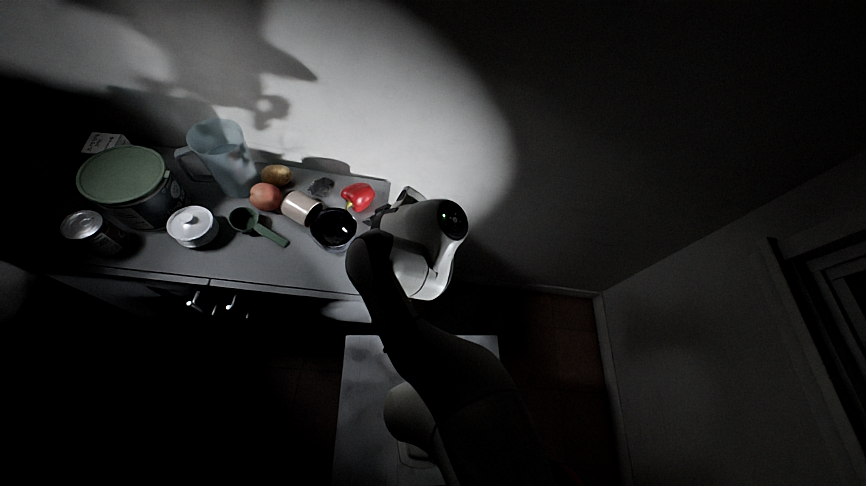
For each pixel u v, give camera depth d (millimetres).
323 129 942
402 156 1022
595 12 641
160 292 940
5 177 1237
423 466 915
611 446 1633
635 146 934
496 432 366
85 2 676
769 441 1020
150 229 886
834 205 948
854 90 752
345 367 1000
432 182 1125
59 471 1237
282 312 1057
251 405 1439
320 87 822
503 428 369
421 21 673
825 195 971
